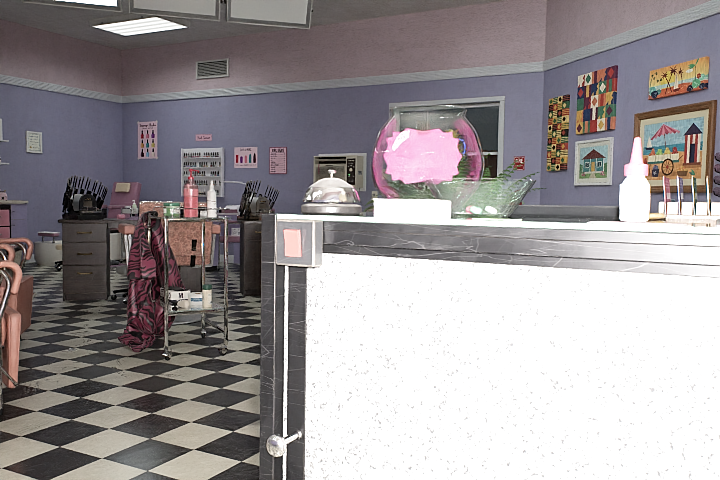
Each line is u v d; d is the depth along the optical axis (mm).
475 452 811
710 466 691
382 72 8717
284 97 9474
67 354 4206
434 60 8364
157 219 4567
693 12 5544
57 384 3549
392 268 854
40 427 2902
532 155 7830
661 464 712
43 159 9832
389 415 865
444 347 824
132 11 6965
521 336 777
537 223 737
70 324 5163
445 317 822
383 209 875
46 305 6020
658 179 5935
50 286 7239
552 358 762
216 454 2614
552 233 726
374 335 871
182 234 5169
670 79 5764
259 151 9726
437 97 8366
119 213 10345
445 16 8271
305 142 9338
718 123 5316
